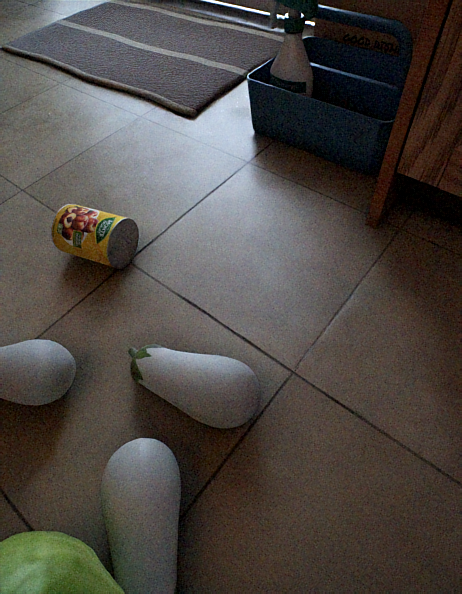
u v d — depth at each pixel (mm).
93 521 386
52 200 690
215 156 739
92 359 495
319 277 553
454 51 379
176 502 353
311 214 630
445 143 444
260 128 760
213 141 770
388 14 690
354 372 465
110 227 528
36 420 452
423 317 504
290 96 660
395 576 347
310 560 357
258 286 549
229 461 413
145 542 321
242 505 388
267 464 409
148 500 333
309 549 362
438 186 486
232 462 412
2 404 466
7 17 1277
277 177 691
